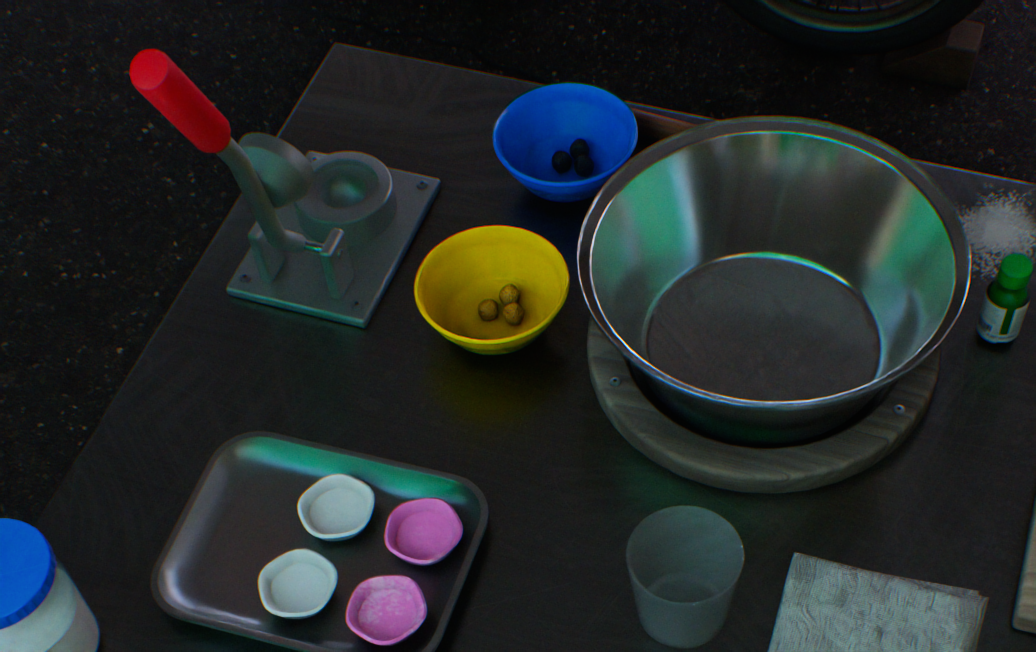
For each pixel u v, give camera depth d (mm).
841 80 2390
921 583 975
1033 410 1046
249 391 1090
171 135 2402
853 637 955
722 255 1124
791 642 951
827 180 1077
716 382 1070
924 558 989
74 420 2114
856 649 951
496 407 1071
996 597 971
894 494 1016
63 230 2305
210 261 1157
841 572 978
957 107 2346
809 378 1068
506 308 1090
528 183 1131
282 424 1073
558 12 2508
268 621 986
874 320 1090
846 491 1019
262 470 1049
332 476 1025
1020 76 2374
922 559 989
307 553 994
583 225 1021
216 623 969
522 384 1080
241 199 1190
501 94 1237
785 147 1071
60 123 2429
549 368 1087
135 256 2270
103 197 2338
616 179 1046
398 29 2506
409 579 979
